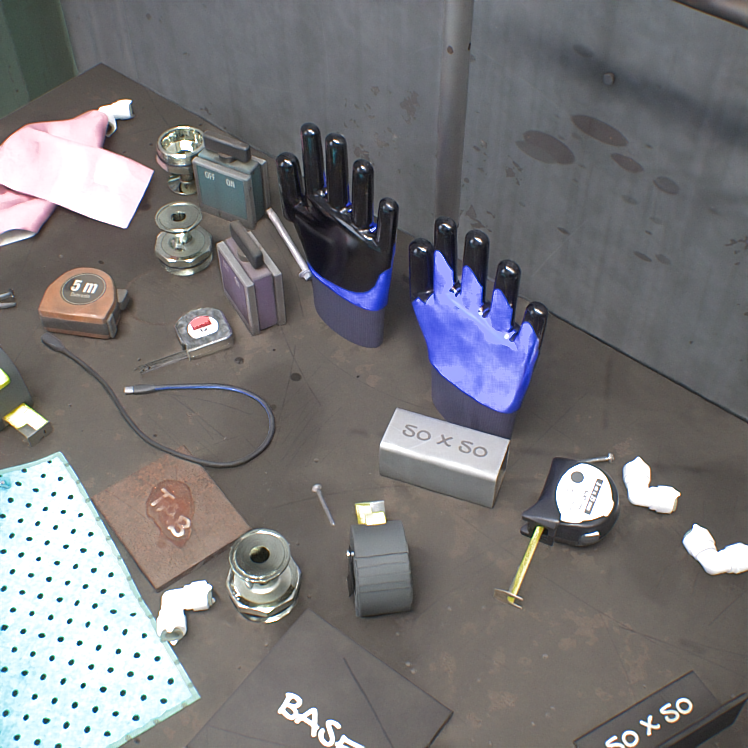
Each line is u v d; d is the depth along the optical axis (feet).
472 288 3.096
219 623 3.079
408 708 2.881
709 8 2.600
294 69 4.512
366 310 3.625
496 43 3.695
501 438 3.298
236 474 3.418
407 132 4.267
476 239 2.976
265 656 2.983
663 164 3.521
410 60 4.021
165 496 3.333
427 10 3.819
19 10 6.080
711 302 3.729
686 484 3.374
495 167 4.050
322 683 2.930
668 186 3.560
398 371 3.693
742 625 3.058
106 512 3.300
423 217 4.512
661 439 3.490
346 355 3.744
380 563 2.926
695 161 3.431
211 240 4.037
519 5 3.536
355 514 3.314
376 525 3.025
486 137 3.990
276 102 4.730
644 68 3.355
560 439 3.494
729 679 2.953
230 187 4.063
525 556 3.116
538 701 2.917
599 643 3.026
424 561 3.203
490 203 4.185
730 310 3.694
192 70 5.022
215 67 4.885
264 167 4.073
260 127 4.923
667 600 3.111
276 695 2.909
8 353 3.768
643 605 3.101
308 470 3.425
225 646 3.032
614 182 3.704
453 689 2.942
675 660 2.991
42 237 4.161
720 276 3.636
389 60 4.097
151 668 2.986
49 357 3.754
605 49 3.411
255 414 3.577
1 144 4.543
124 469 3.437
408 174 4.414
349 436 3.512
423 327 3.394
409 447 3.277
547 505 3.157
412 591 2.973
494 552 3.221
